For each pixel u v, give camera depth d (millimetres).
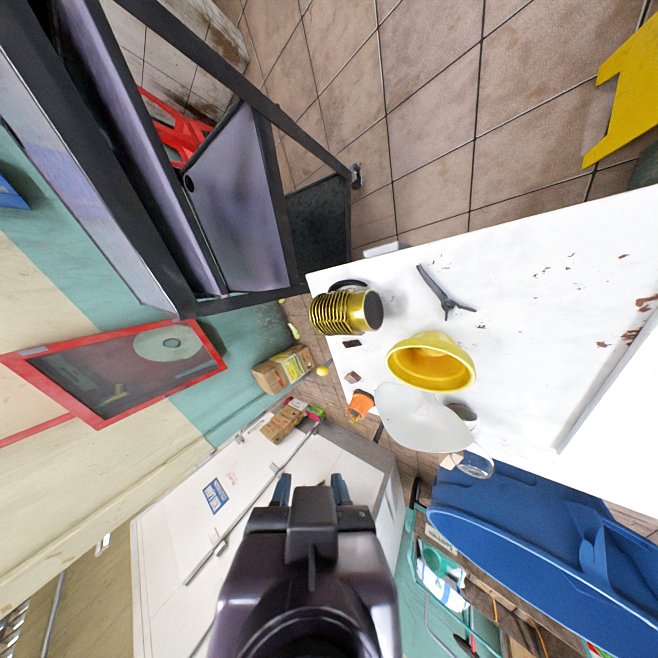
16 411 750
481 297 215
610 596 408
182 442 1226
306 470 2027
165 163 280
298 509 109
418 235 843
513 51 496
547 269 173
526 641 1257
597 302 166
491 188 643
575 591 620
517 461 303
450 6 515
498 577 693
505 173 609
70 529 867
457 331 250
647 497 222
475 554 746
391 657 75
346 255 915
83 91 293
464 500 648
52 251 805
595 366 188
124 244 345
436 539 1266
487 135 590
